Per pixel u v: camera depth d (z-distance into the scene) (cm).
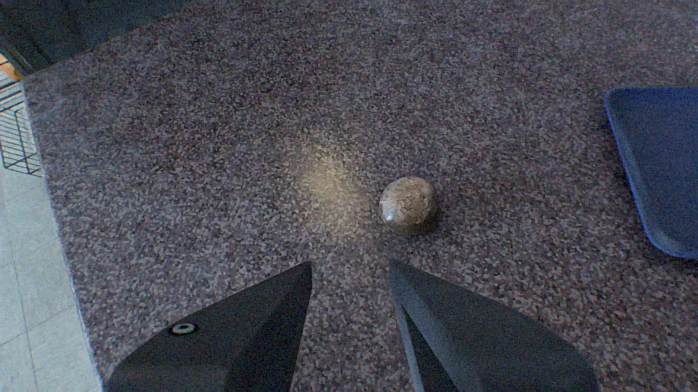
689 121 36.9
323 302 31.8
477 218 34.3
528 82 41.7
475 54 44.5
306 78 44.9
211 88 45.5
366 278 32.5
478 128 39.2
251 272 33.7
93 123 44.4
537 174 36.0
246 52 48.1
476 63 43.7
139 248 35.8
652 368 27.4
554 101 40.1
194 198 38.0
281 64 46.5
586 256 31.8
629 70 41.3
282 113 42.5
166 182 39.3
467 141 38.5
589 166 35.9
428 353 11.3
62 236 37.2
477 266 32.2
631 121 37.5
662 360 27.6
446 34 46.6
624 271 30.9
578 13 46.4
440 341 8.8
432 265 32.6
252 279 33.3
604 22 45.3
